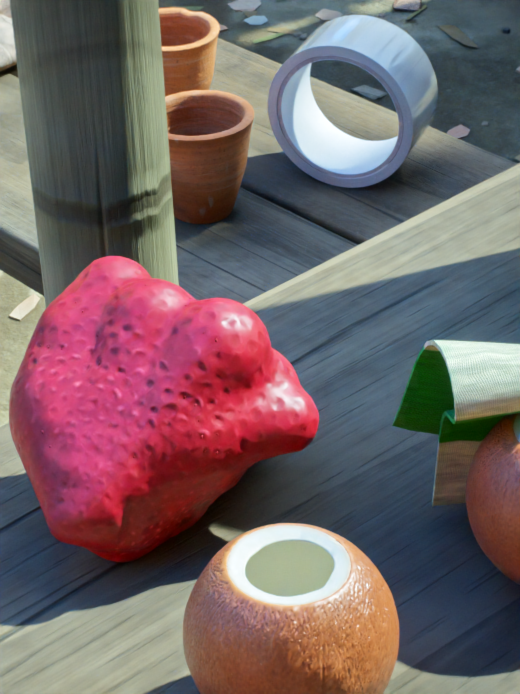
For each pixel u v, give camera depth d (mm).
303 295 387
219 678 265
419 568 312
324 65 2388
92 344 312
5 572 316
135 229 706
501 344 297
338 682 262
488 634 298
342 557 270
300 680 261
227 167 1093
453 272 393
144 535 308
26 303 1920
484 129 2218
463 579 310
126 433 303
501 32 2454
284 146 1154
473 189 423
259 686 262
